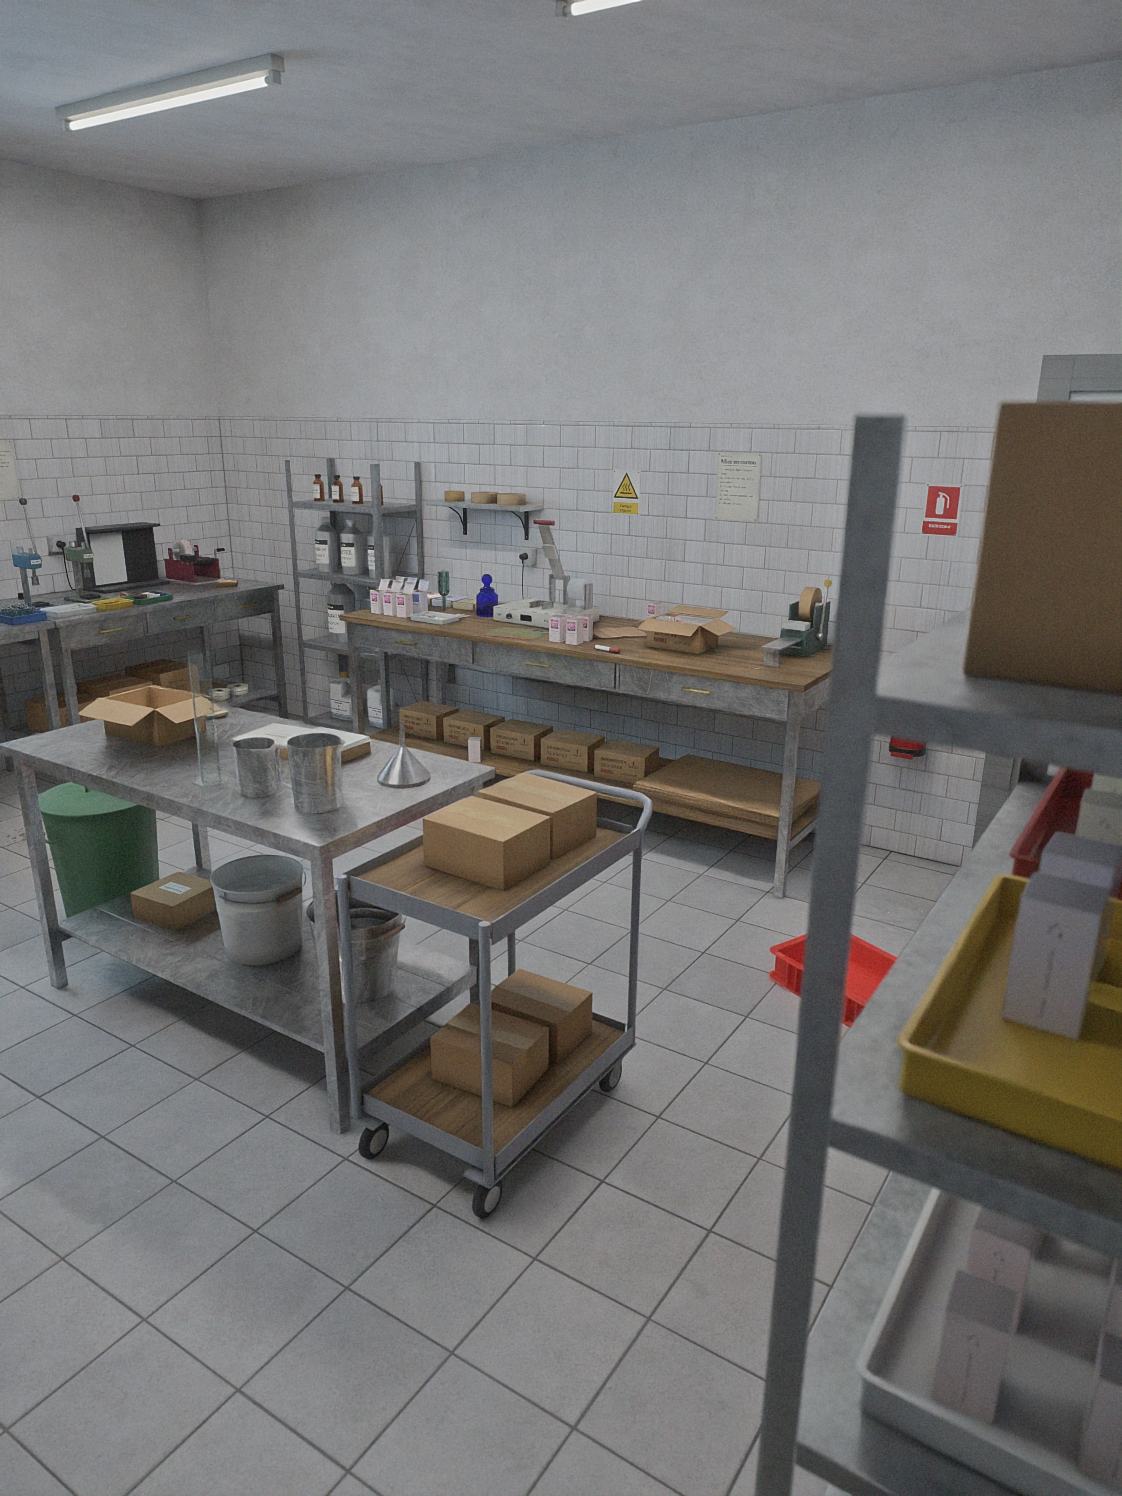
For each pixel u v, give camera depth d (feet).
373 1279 7.529
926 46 10.932
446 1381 6.741
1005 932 3.741
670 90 12.501
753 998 11.216
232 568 21.416
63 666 16.143
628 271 14.987
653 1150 8.879
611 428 15.793
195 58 11.543
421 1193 8.363
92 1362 6.854
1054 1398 3.260
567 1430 6.425
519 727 16.565
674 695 13.635
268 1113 9.298
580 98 12.854
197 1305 7.294
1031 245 12.154
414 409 17.769
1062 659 2.452
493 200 15.894
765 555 14.963
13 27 10.663
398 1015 9.540
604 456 15.985
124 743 10.462
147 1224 8.013
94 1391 6.646
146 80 12.330
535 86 12.402
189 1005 10.972
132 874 12.422
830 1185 8.498
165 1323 7.147
